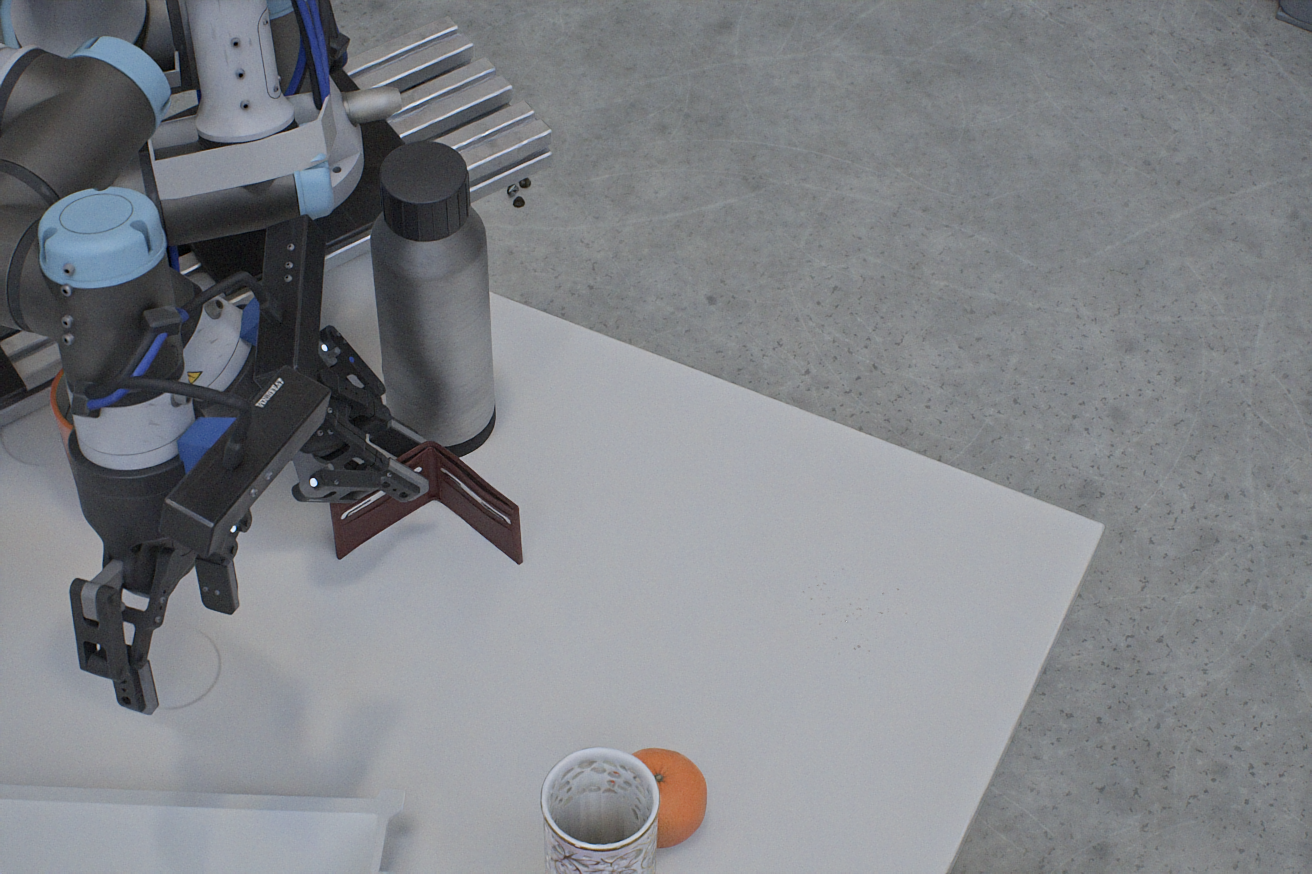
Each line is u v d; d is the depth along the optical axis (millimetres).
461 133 1868
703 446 1748
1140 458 2688
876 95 3009
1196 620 2563
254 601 1659
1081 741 2472
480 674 1630
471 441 1728
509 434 1749
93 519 1316
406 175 1554
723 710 1619
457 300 1607
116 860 1516
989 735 1613
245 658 1632
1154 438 2705
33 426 1742
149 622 1341
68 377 1269
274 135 1546
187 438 1290
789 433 1757
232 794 1524
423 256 1577
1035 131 2981
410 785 1579
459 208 1560
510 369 1785
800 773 1592
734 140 2956
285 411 1307
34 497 1705
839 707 1623
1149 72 3051
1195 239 2884
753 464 1740
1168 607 2572
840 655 1647
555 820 1458
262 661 1631
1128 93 3027
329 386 1606
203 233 1570
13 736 1589
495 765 1589
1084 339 2787
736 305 2801
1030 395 2736
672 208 2887
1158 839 2406
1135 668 2525
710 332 2776
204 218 1559
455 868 1544
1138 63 3060
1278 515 2647
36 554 1676
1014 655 1651
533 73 3015
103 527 1314
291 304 1510
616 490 1723
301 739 1596
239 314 1548
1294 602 2579
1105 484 2665
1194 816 2423
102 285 1219
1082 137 2978
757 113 2984
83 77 1326
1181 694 2508
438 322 1617
